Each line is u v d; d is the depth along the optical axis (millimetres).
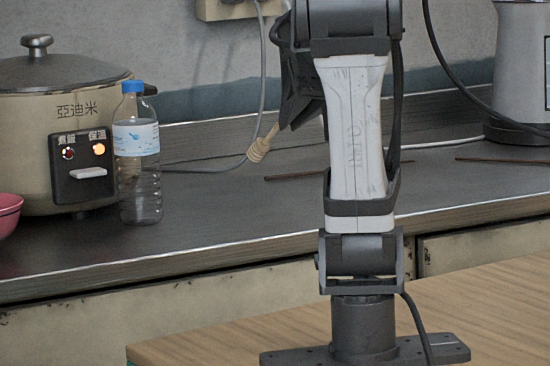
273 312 1649
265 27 2285
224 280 1770
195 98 2257
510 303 1642
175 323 1753
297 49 1329
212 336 1577
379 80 1334
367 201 1404
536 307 1623
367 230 1426
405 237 1890
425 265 1886
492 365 1449
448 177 2041
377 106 1351
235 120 2250
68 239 1802
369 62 1320
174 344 1556
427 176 2054
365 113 1352
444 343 1489
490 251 1924
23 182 1845
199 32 2241
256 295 1792
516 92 2233
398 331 1564
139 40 2203
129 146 1817
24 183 1845
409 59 2402
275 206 1921
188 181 2093
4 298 1645
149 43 2210
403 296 1458
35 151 1836
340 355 1448
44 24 2138
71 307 1695
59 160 1830
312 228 1799
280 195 1981
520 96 2229
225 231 1805
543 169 2063
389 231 1426
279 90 2314
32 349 1684
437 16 2409
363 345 1440
